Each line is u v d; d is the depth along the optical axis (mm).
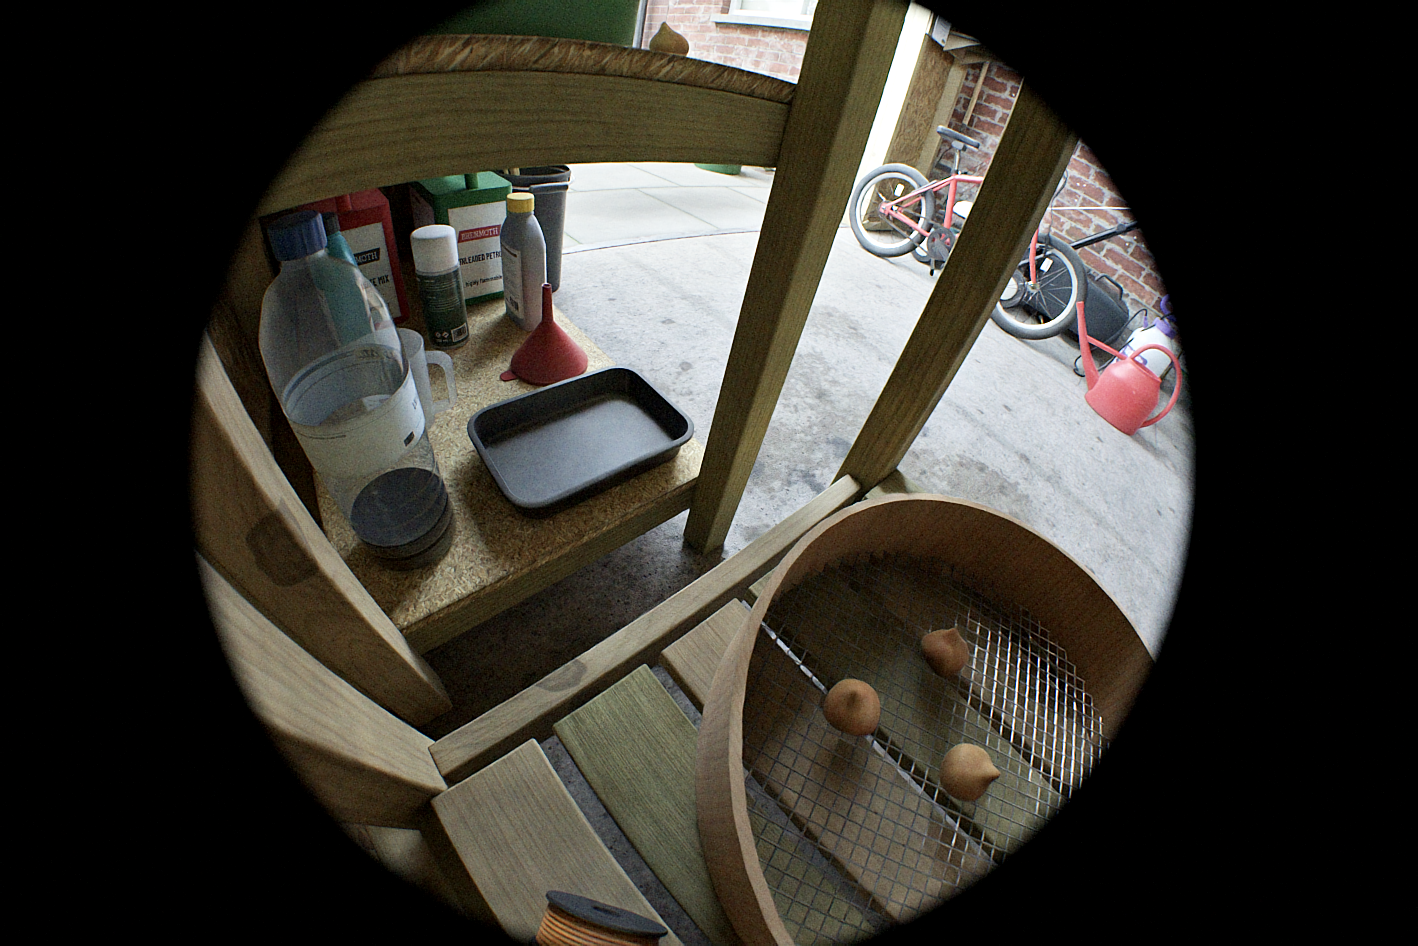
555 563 445
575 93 180
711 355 952
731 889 161
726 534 600
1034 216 245
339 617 230
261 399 534
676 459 547
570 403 575
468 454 496
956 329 319
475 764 238
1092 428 1101
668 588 555
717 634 297
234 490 145
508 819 197
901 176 1567
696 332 1012
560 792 213
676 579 566
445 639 398
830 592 314
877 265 1679
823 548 300
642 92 199
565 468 503
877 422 412
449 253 541
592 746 234
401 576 378
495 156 178
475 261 679
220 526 147
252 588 175
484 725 244
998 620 341
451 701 411
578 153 203
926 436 885
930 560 355
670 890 186
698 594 337
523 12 188
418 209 679
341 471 275
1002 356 1298
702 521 559
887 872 199
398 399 282
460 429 521
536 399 535
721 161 262
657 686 266
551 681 272
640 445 549
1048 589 305
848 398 929
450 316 597
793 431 817
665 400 560
